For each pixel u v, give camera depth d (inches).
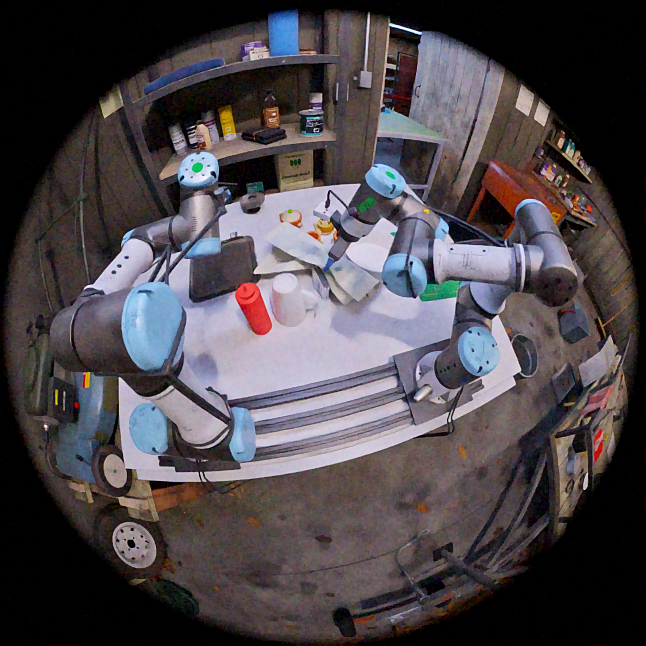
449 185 68.64
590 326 58.33
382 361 23.33
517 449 41.59
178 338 6.89
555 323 58.59
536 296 8.04
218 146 32.14
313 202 34.47
